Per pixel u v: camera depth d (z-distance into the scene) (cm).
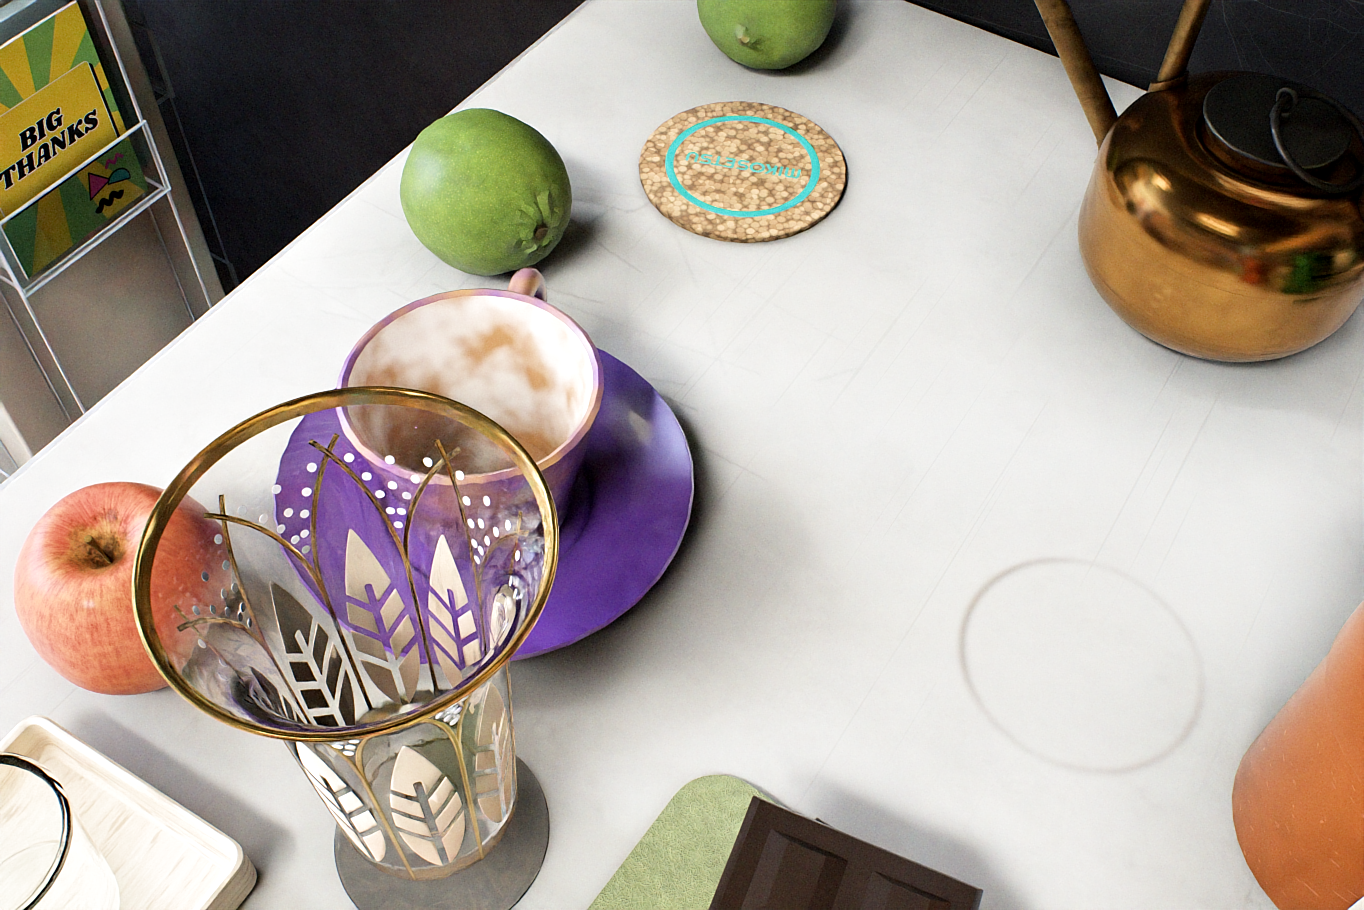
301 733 23.8
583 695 41.2
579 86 60.0
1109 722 40.8
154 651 24.7
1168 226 45.0
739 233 53.5
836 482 46.4
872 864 33.4
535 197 48.3
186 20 103.0
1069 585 43.9
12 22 76.4
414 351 42.8
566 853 38.0
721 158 56.3
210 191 120.3
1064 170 56.9
